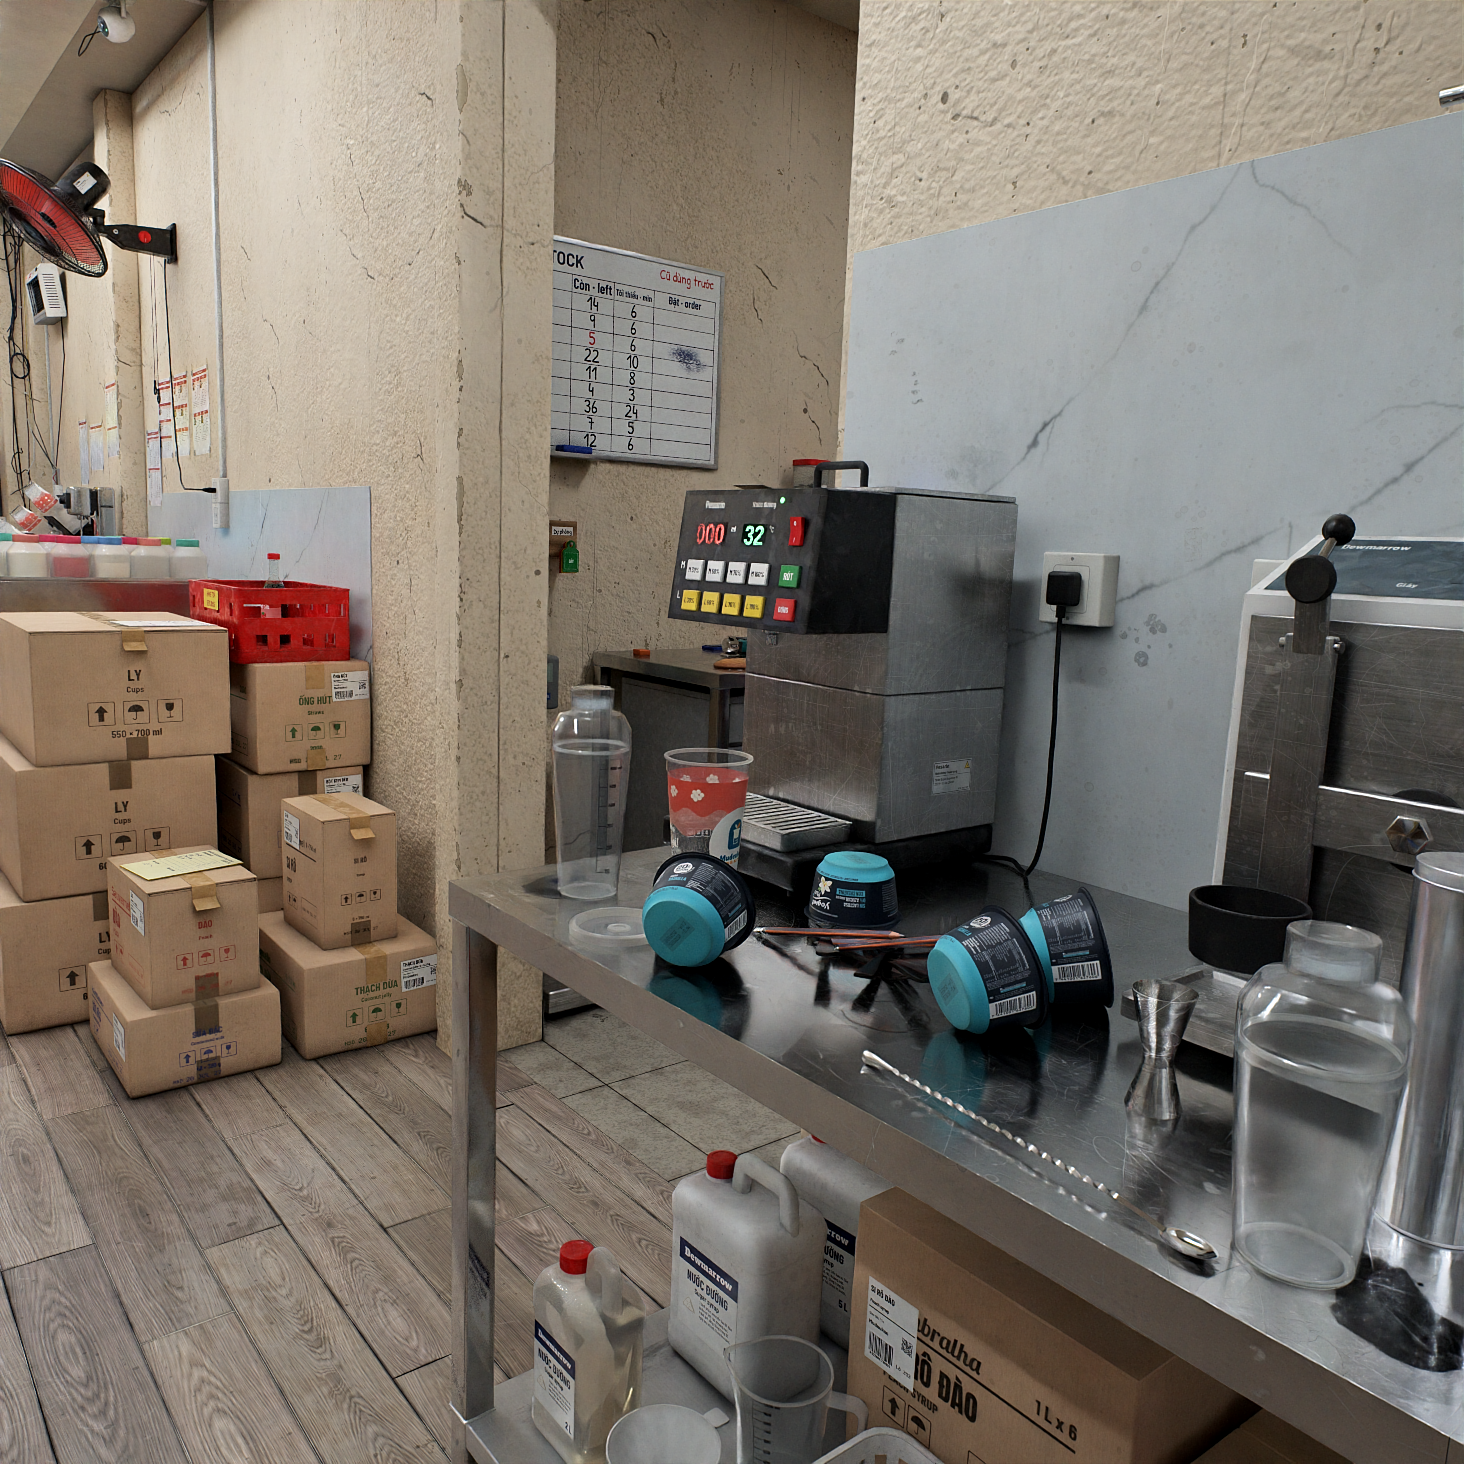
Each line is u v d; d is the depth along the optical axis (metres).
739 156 3.641
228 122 3.769
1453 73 1.070
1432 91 1.085
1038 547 1.454
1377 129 1.123
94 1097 2.442
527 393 2.529
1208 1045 0.910
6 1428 1.547
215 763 3.236
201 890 2.489
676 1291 1.521
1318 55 1.161
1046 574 1.410
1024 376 1.453
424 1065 2.648
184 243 4.246
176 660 2.833
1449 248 1.079
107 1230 1.987
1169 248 1.292
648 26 3.379
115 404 4.822
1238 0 1.218
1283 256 1.197
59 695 2.689
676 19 3.432
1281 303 1.202
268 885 3.063
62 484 6.353
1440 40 1.077
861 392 1.671
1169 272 1.294
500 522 2.539
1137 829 1.374
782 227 3.785
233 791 3.102
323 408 3.299
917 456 1.597
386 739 3.112
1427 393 1.102
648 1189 2.177
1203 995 0.983
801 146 3.784
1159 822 1.351
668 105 3.458
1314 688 0.932
